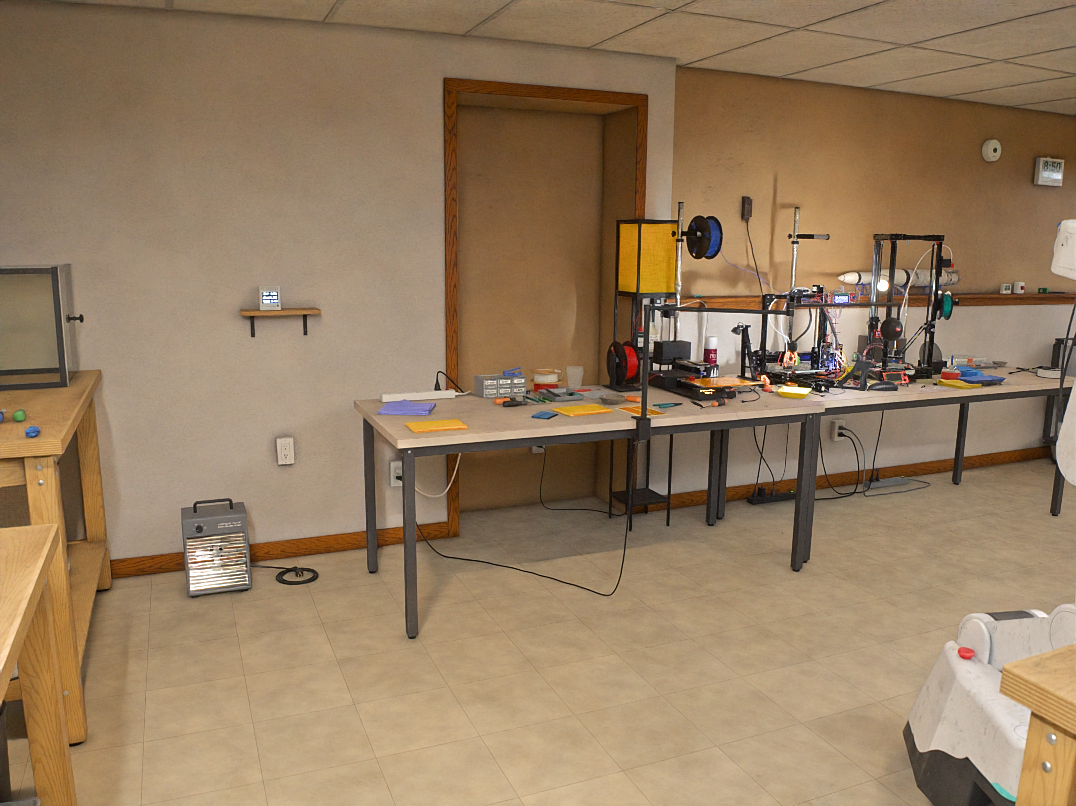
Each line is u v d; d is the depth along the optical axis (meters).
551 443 3.137
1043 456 5.715
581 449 4.713
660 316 3.925
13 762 2.260
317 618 3.210
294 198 3.568
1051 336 5.549
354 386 3.810
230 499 3.436
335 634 3.081
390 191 3.717
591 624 3.189
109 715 2.512
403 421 3.151
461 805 2.142
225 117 3.407
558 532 4.200
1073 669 1.062
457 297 3.910
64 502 3.425
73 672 2.309
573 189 4.423
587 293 4.559
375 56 3.590
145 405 3.483
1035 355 5.518
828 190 4.809
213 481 3.644
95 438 3.294
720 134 4.473
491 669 2.844
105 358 3.393
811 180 4.751
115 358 3.408
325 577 3.604
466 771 2.285
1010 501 4.738
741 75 4.460
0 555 1.632
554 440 3.140
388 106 3.649
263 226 3.540
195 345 3.519
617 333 4.434
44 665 1.775
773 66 4.272
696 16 3.347
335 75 3.542
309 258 3.636
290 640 3.028
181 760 2.302
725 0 3.111
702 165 4.464
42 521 2.213
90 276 3.319
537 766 2.311
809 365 4.335
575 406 3.414
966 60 3.985
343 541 3.906
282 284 3.611
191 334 3.505
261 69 3.426
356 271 3.723
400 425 3.083
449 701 2.640
